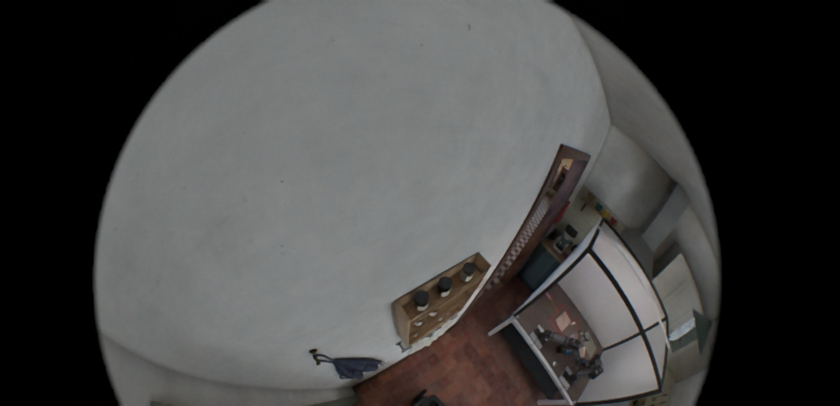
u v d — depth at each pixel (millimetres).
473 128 240
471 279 736
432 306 640
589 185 1259
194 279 142
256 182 141
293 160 153
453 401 1765
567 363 1259
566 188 1108
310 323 423
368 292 477
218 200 118
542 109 240
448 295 698
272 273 249
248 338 307
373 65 100
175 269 106
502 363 1976
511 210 611
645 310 653
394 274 484
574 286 1546
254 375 434
